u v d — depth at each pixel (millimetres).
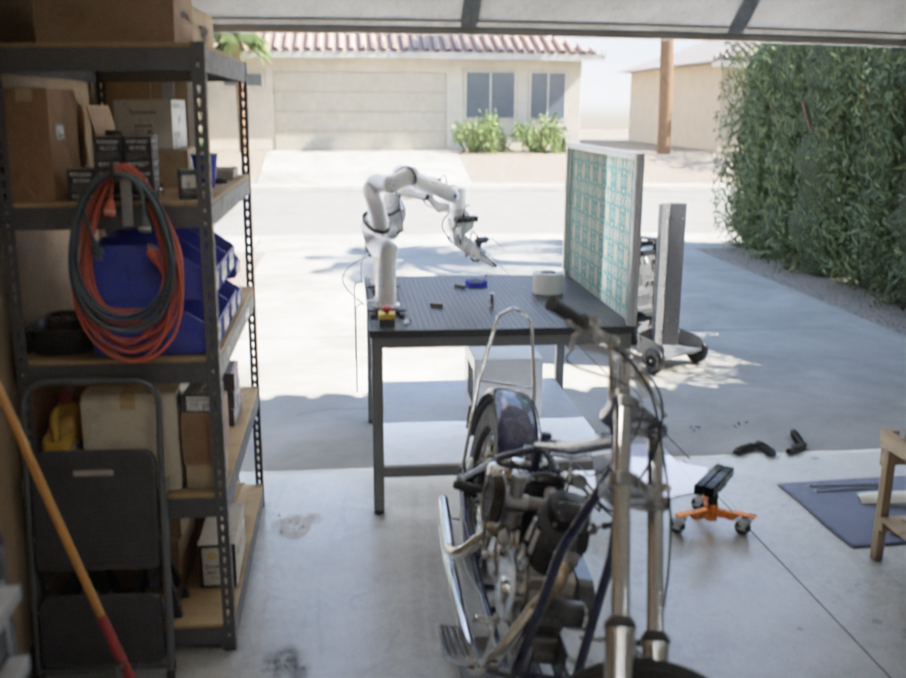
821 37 4301
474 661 2536
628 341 4127
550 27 4104
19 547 2871
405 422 4711
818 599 3473
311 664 3054
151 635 2922
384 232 4226
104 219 2754
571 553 2613
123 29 2700
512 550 2856
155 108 3211
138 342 2899
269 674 2996
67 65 2641
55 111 2769
